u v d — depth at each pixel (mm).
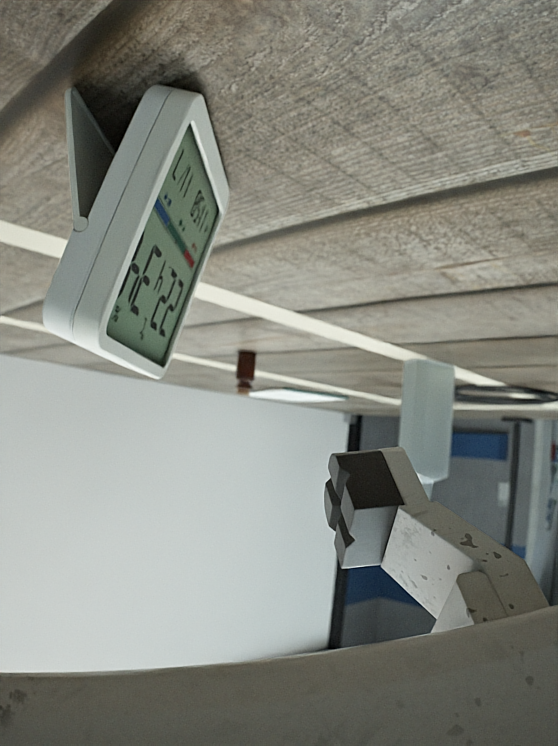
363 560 109
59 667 1017
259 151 209
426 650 68
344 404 1366
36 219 295
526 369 634
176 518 1245
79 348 807
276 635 1458
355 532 103
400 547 103
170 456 1241
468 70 146
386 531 104
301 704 60
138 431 1184
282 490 1490
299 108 177
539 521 2588
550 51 131
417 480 106
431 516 98
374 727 58
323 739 57
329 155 207
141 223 157
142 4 131
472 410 1230
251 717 59
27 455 1005
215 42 146
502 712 60
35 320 608
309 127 188
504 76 146
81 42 146
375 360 674
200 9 132
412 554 101
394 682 63
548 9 116
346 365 735
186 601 1253
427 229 268
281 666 65
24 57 153
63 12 133
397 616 2979
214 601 1312
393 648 68
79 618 1059
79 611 1061
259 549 1424
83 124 178
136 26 140
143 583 1174
